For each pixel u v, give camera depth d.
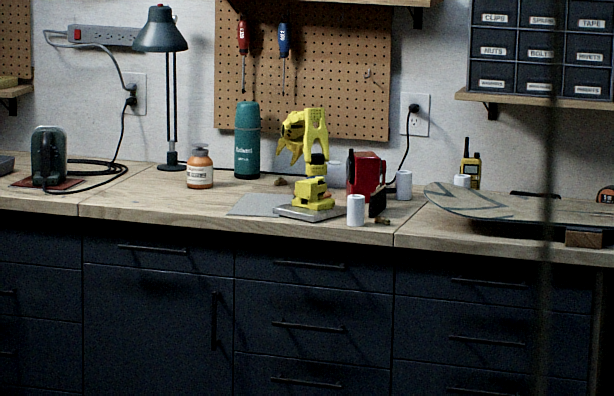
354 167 4.615
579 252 4.195
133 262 4.585
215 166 5.058
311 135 4.504
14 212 4.659
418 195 4.744
